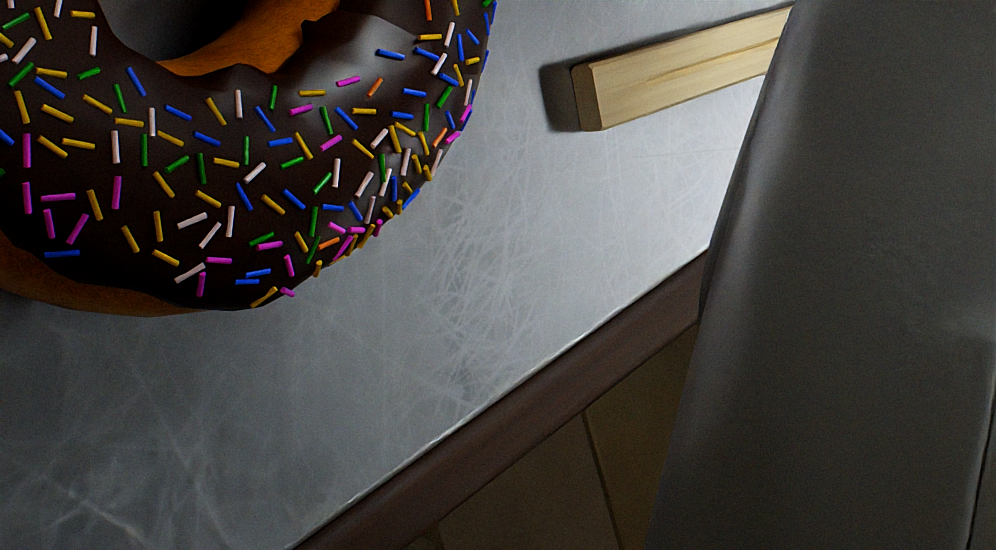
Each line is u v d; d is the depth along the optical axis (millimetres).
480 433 323
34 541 252
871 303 86
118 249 229
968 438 80
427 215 314
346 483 297
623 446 1841
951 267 85
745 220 92
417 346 311
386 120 262
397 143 262
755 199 93
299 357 291
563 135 343
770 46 390
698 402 88
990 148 89
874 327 85
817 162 92
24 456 252
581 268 345
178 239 233
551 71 341
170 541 270
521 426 331
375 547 302
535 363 333
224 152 240
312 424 292
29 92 220
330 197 251
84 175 224
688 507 85
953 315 84
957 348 83
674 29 371
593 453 1808
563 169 342
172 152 233
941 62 93
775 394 85
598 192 350
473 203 323
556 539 1756
